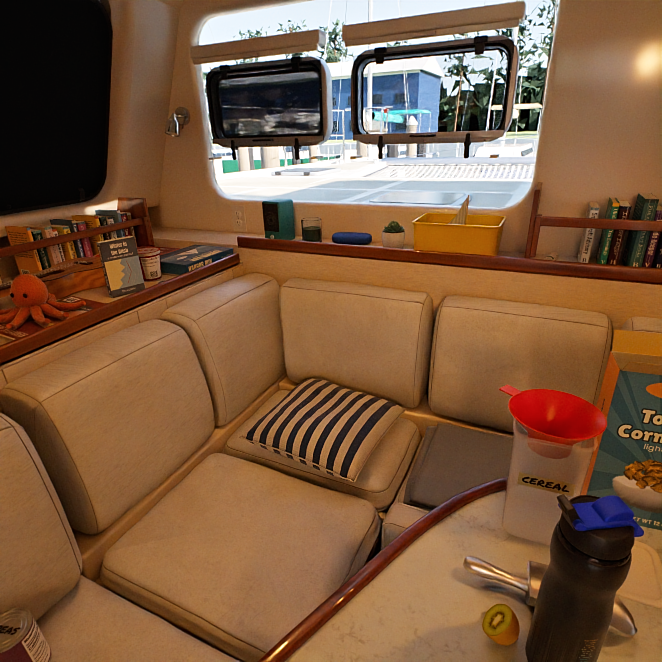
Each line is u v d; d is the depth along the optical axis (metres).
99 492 1.040
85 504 1.028
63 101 1.586
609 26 1.230
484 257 1.396
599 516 0.451
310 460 1.238
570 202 1.429
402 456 1.357
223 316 1.442
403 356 1.460
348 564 1.022
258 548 1.046
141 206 1.890
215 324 1.409
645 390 0.650
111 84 1.714
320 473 1.302
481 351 1.346
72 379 1.023
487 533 0.734
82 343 1.212
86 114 1.686
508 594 0.637
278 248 1.710
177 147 1.995
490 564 0.643
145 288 1.499
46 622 0.895
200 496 1.199
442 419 1.503
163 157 2.046
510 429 1.394
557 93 1.336
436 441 1.348
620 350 0.702
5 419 0.848
